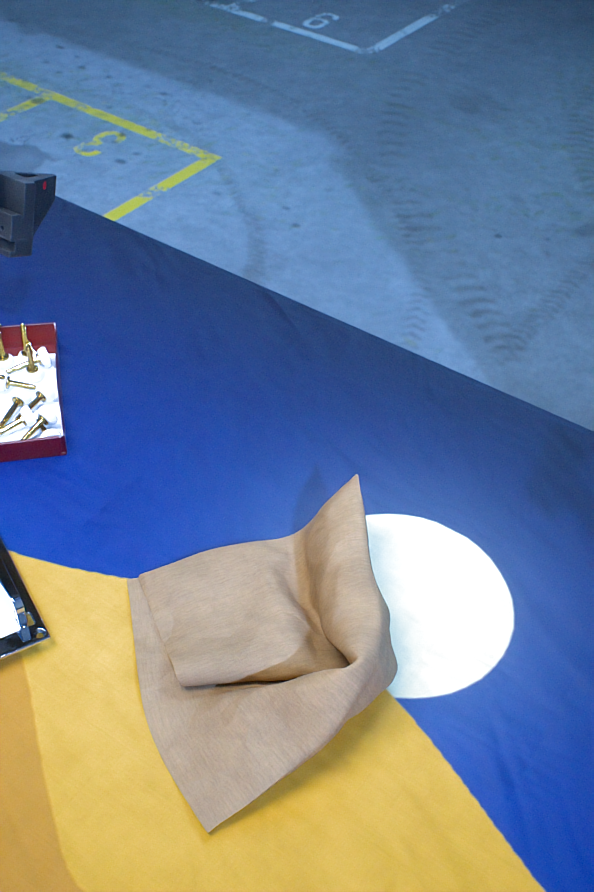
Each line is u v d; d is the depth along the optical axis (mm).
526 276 2649
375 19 3983
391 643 837
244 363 1178
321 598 863
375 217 2835
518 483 1053
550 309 2541
